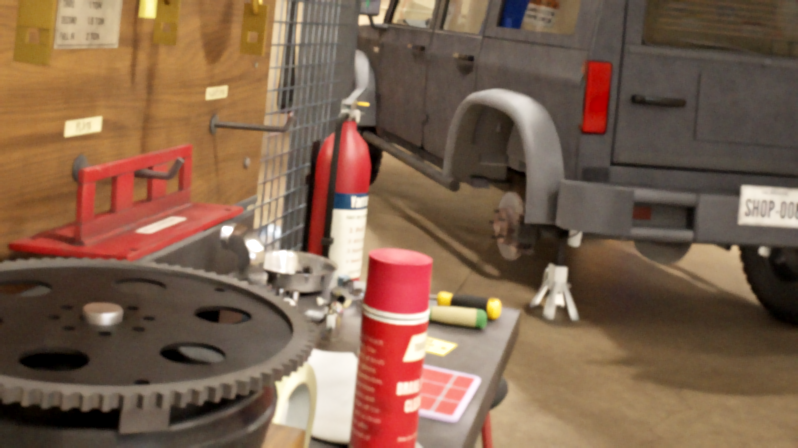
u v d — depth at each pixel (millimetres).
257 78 1819
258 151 1859
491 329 1608
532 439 3343
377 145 6736
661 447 3383
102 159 1307
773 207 4188
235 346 824
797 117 4356
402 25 6777
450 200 7601
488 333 1586
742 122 4302
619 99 4192
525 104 4520
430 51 6072
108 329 834
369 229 6311
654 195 4078
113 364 758
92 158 1282
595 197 4052
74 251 1071
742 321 5042
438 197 7678
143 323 858
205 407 769
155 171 1222
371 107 7163
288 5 2322
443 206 7331
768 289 5178
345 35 2771
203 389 717
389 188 7859
